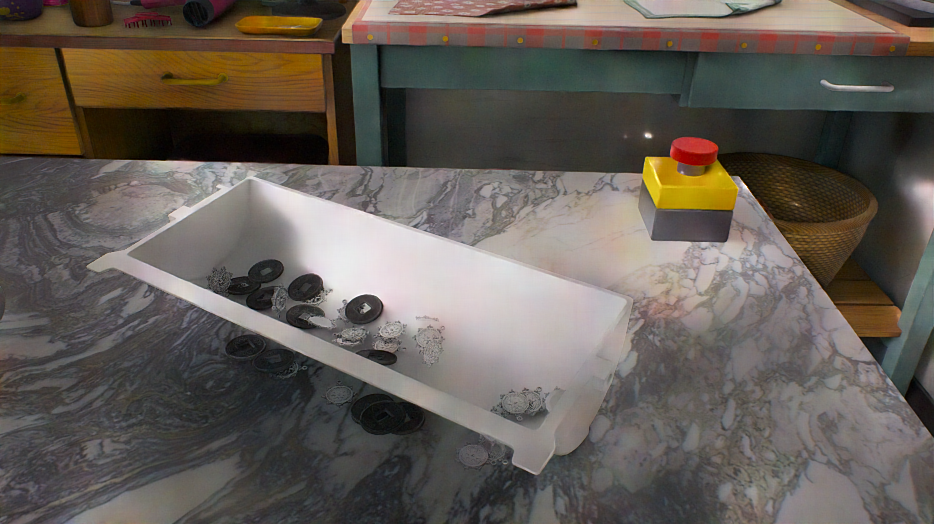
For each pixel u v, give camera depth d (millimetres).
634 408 470
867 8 1359
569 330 481
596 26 1160
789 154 1904
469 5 1263
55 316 543
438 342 491
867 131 1767
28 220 673
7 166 777
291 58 1347
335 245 569
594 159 1910
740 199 746
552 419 382
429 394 400
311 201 572
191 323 539
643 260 634
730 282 606
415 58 1210
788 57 1192
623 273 615
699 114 1850
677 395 482
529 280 489
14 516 386
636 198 743
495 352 497
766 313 568
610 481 416
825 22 1214
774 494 411
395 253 541
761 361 515
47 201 707
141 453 427
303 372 494
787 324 555
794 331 548
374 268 552
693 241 665
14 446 430
